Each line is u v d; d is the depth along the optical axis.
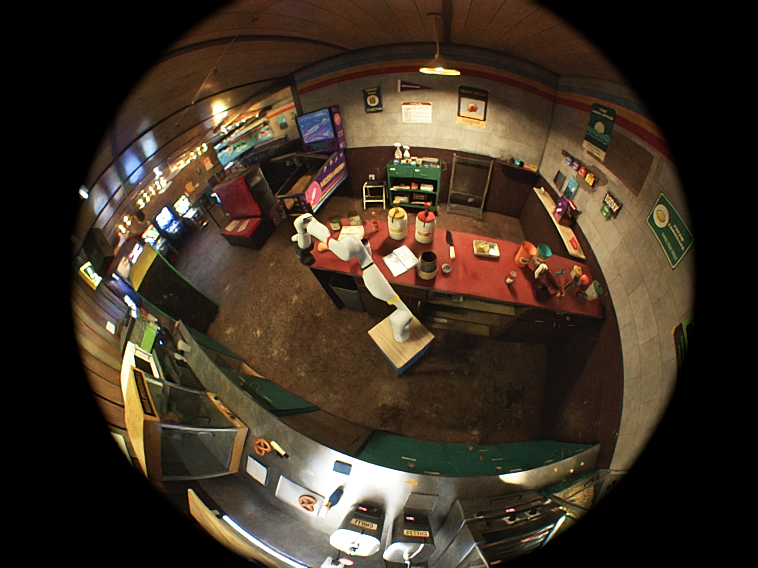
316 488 0.428
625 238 0.466
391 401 1.422
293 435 0.622
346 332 1.876
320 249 1.276
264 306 2.161
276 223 2.202
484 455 0.664
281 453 0.534
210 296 2.385
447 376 1.498
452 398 1.363
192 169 3.923
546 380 1.213
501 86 1.110
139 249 2.171
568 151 1.017
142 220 2.138
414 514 0.314
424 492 0.407
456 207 2.898
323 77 1.535
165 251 3.048
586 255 0.996
